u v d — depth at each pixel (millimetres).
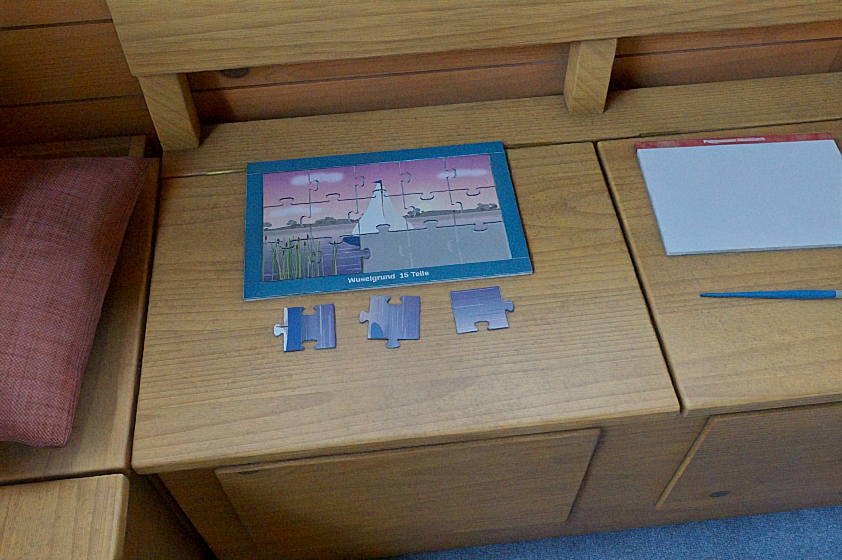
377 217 913
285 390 790
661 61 1041
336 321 837
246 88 1005
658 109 1018
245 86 1004
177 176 966
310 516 958
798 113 1010
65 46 928
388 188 939
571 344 816
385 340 822
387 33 874
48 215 799
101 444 759
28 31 907
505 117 1014
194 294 860
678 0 881
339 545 1053
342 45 880
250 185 944
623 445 905
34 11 888
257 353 816
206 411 778
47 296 757
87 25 909
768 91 1035
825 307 838
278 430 765
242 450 754
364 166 960
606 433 873
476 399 781
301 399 784
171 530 984
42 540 706
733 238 885
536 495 981
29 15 891
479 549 1142
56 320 753
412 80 1022
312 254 883
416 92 1039
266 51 876
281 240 895
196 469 837
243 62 883
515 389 787
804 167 946
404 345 818
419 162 963
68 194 820
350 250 885
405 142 990
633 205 924
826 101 1022
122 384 797
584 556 1134
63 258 785
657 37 1009
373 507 956
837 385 784
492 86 1044
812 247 882
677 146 969
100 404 784
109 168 860
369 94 1033
